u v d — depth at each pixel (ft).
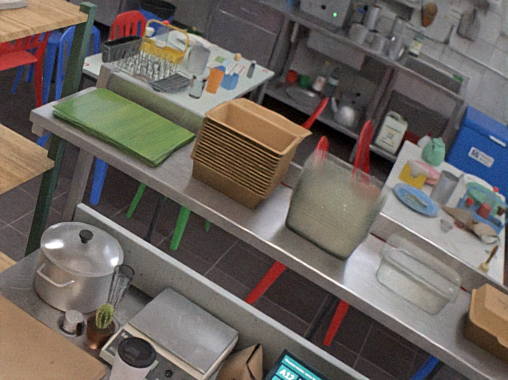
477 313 3.030
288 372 4.320
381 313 3.260
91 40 18.776
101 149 4.259
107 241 5.219
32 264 5.581
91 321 4.832
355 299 3.354
